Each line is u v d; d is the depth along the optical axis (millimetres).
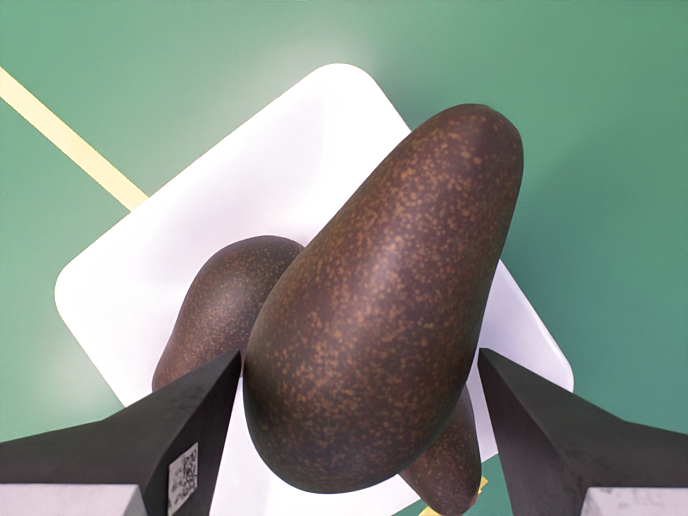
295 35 274
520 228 273
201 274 233
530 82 263
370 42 270
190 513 93
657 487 72
